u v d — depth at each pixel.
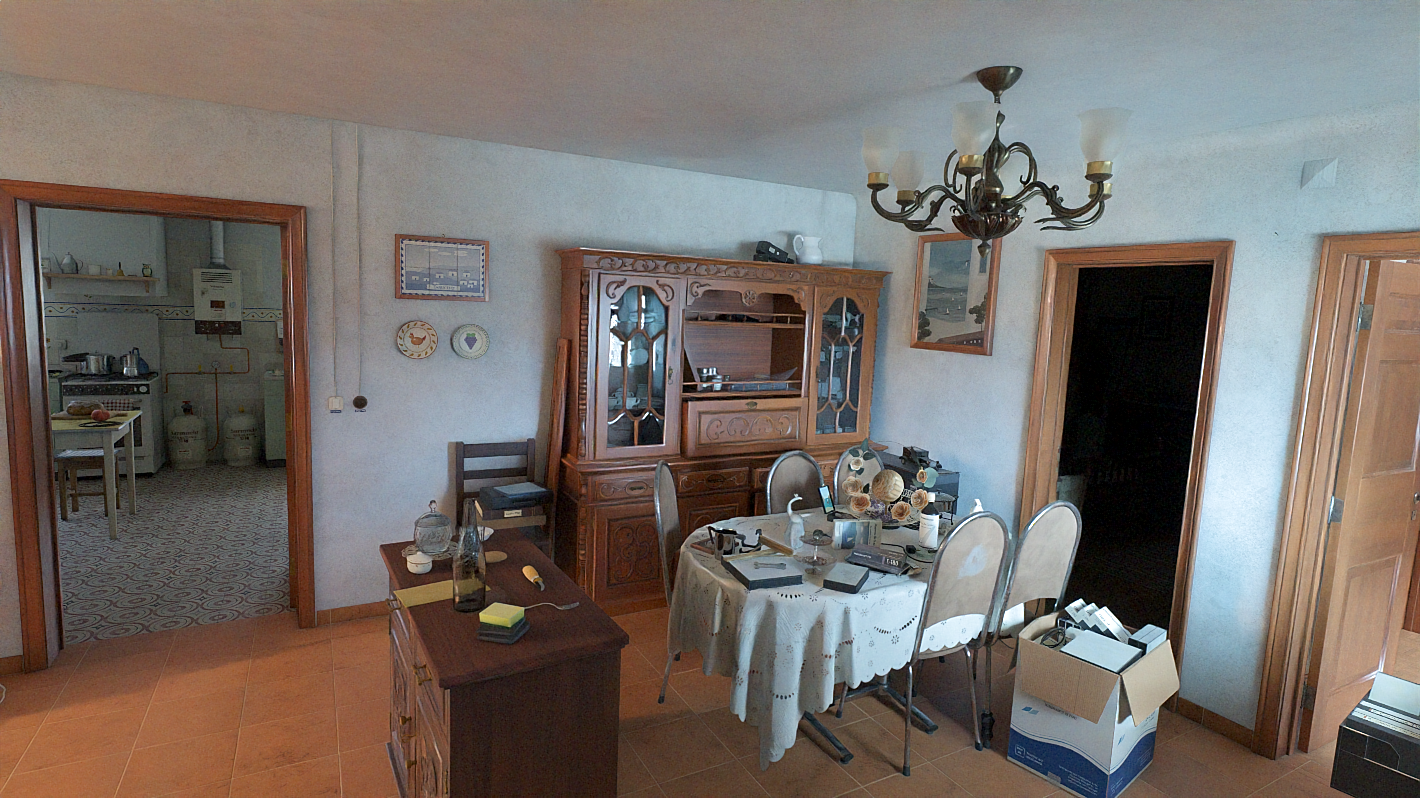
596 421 3.837
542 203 3.968
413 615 1.945
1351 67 2.186
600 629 1.910
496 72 2.601
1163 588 4.684
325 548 3.654
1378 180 2.572
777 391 4.408
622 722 2.950
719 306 4.552
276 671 3.225
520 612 1.868
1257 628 2.929
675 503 3.322
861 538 2.929
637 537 3.938
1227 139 2.976
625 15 2.029
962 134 2.038
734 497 4.218
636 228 4.252
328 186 3.465
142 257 6.119
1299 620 2.834
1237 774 2.784
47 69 2.810
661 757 2.735
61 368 6.334
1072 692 2.583
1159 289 7.634
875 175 2.376
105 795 2.407
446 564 2.319
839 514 3.327
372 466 3.713
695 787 2.574
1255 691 2.939
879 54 2.250
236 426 6.766
